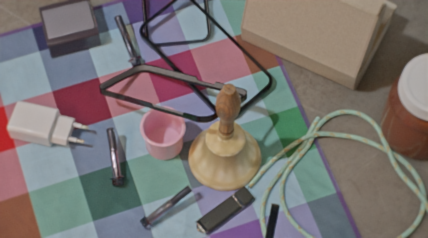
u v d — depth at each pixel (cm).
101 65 111.4
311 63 108.4
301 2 101.7
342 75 107.0
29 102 109.0
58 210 102.8
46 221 102.2
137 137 107.0
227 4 115.4
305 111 108.8
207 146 100.9
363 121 108.2
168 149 103.0
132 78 110.5
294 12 103.2
